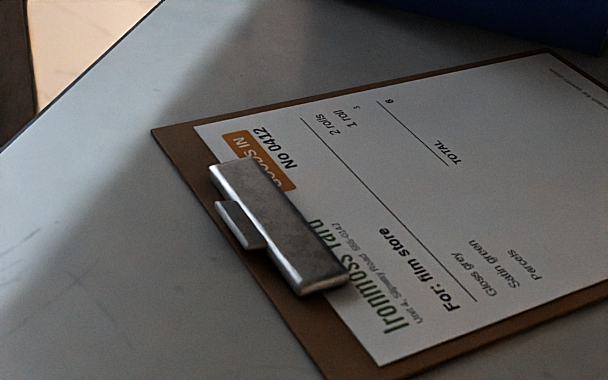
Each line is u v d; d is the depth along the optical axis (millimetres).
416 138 534
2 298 396
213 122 528
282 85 579
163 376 368
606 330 417
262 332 395
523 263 446
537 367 393
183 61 593
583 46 659
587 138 553
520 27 668
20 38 1726
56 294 401
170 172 487
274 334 394
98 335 383
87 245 431
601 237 470
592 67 646
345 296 413
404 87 584
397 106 563
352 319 401
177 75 576
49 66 1800
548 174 515
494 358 395
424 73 606
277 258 419
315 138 523
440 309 412
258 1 683
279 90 573
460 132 544
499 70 618
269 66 599
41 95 1851
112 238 437
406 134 536
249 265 426
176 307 402
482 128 551
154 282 414
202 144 508
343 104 558
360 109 555
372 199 478
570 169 522
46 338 379
